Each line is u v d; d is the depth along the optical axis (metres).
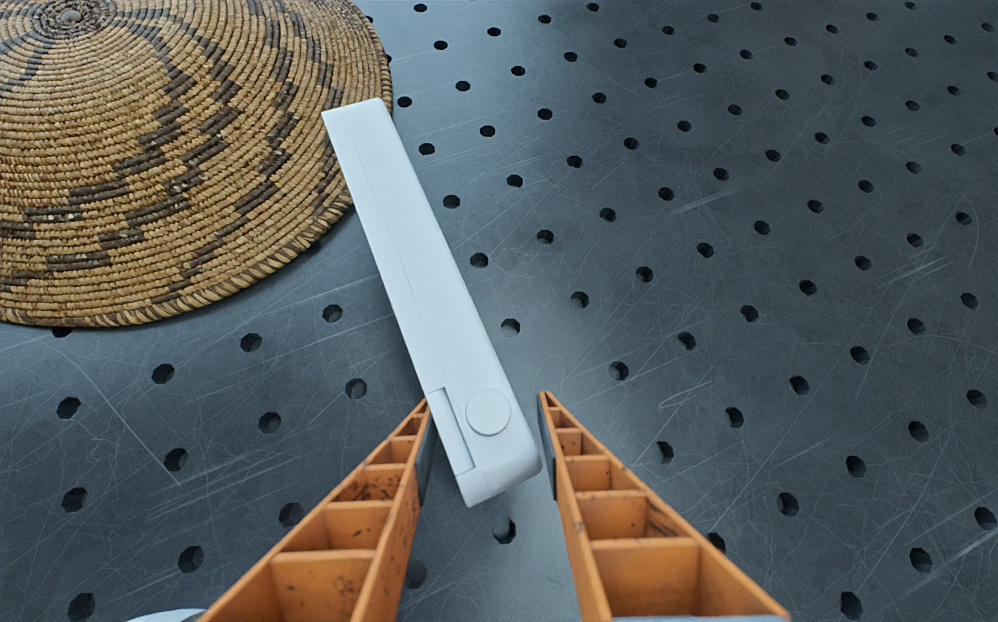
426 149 0.308
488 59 0.337
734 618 0.064
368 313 0.251
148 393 0.228
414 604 0.197
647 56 0.347
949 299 0.272
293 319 0.247
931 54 0.364
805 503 0.222
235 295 0.252
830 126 0.326
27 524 0.202
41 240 0.229
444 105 0.316
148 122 0.236
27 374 0.229
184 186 0.239
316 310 0.250
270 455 0.219
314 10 0.313
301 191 0.262
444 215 0.279
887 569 0.212
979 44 0.372
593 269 0.269
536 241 0.275
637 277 0.282
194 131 0.241
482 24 0.353
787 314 0.263
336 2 0.337
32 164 0.225
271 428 0.235
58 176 0.226
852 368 0.251
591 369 0.244
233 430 0.223
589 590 0.074
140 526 0.204
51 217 0.228
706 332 0.256
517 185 0.305
